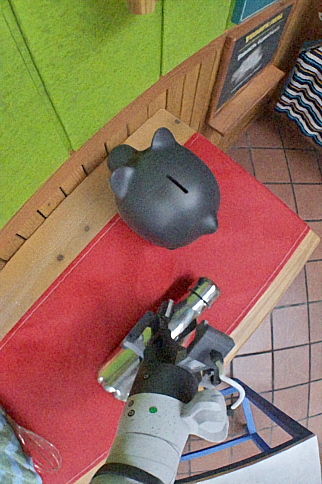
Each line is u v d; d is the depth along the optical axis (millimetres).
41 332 499
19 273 522
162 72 501
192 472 1196
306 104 1139
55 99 346
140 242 534
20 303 510
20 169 390
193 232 426
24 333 498
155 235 430
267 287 517
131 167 414
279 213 544
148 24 360
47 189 488
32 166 409
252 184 555
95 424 462
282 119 1609
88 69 349
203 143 574
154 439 249
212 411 260
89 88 382
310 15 914
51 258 529
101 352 493
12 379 477
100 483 207
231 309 509
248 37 628
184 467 1203
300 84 1060
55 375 482
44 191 484
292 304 1389
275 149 1569
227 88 808
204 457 1216
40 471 393
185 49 491
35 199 478
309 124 1208
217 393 268
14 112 304
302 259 528
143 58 421
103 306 510
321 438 1212
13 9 197
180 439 262
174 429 264
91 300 512
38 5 213
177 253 530
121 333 500
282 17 682
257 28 622
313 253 1442
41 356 489
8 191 401
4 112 291
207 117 881
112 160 467
